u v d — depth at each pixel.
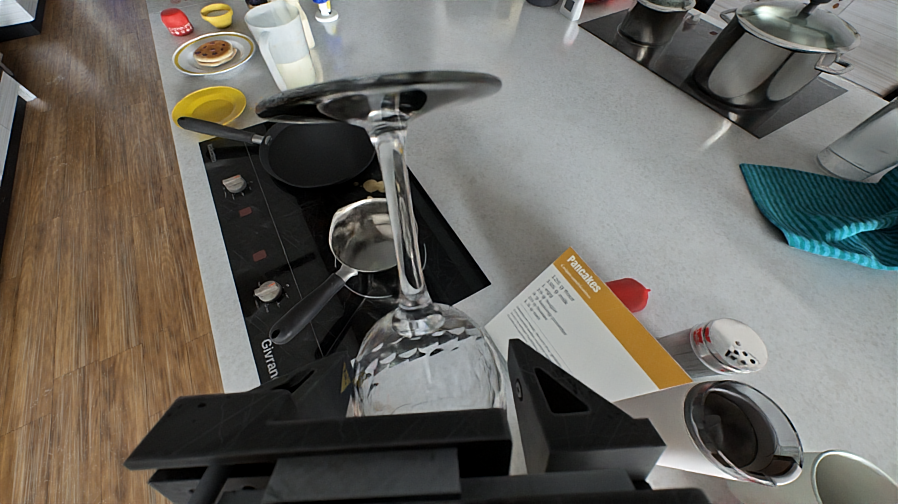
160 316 1.432
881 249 0.512
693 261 0.514
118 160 1.937
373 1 0.986
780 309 0.473
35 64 2.469
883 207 0.569
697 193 0.589
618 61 0.819
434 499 0.056
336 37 0.873
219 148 0.638
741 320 0.464
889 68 1.445
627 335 0.266
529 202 0.576
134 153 1.969
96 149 1.986
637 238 0.537
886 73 1.458
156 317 1.430
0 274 1.536
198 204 0.569
